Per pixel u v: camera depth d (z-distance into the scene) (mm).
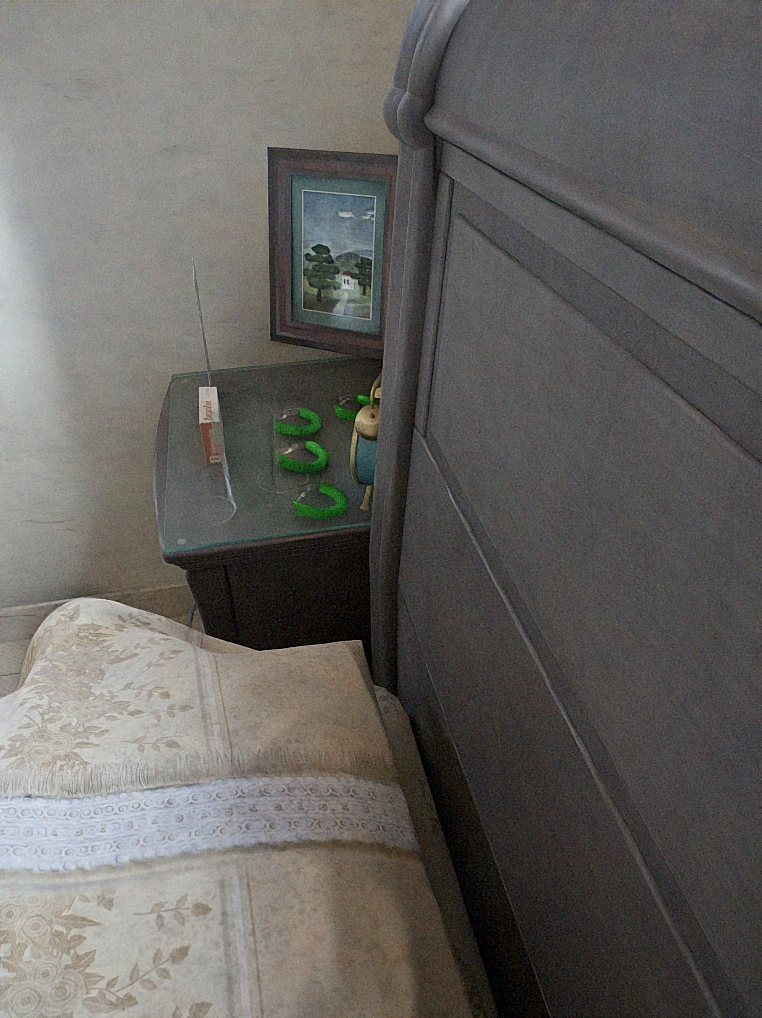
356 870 442
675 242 265
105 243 1165
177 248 1191
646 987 337
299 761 506
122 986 367
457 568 579
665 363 305
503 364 466
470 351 523
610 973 370
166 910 401
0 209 1108
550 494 410
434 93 540
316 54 1087
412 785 671
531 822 461
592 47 339
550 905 439
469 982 536
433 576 646
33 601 1489
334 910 414
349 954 396
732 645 268
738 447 263
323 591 917
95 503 1402
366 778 515
